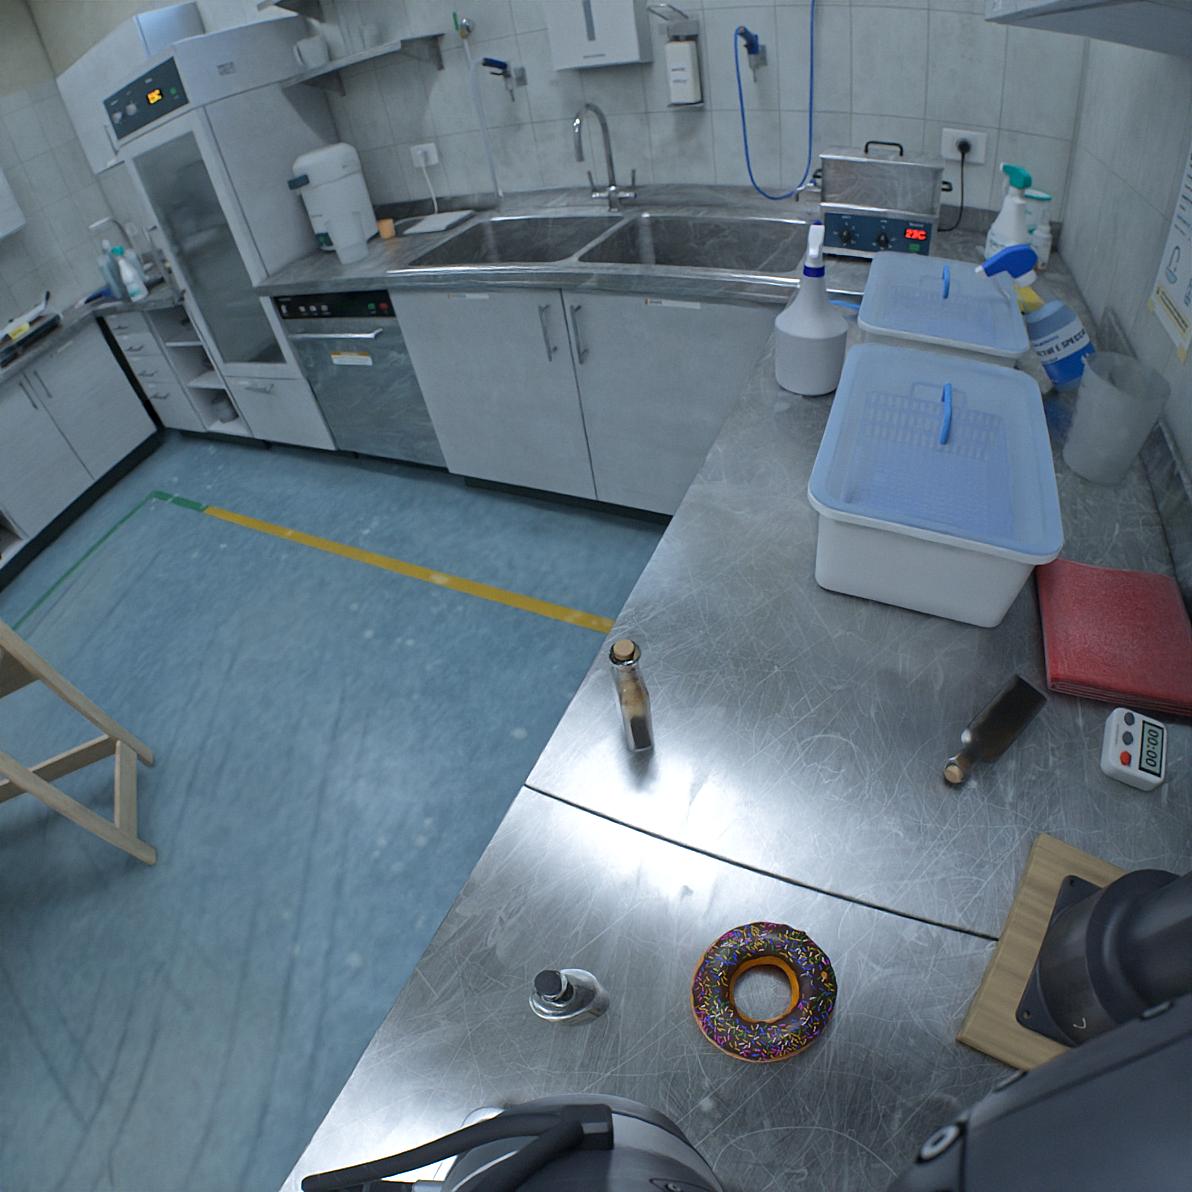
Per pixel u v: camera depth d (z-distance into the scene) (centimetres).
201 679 191.2
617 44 139.3
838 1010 38.3
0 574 249.8
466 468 223.1
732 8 128.6
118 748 153.8
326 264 194.0
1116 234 89.3
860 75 128.6
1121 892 31.6
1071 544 64.4
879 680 57.2
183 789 161.8
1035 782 46.9
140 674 196.9
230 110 163.1
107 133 200.4
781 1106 34.3
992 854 43.6
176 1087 103.2
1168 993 24.1
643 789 53.7
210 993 119.9
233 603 215.0
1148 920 26.8
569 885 48.6
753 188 164.5
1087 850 41.5
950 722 52.7
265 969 124.1
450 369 191.1
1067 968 31.3
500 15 152.1
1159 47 46.7
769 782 52.2
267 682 186.5
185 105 152.3
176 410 293.2
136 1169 88.2
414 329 184.9
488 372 185.3
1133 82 72.7
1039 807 45.3
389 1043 40.7
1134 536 63.4
